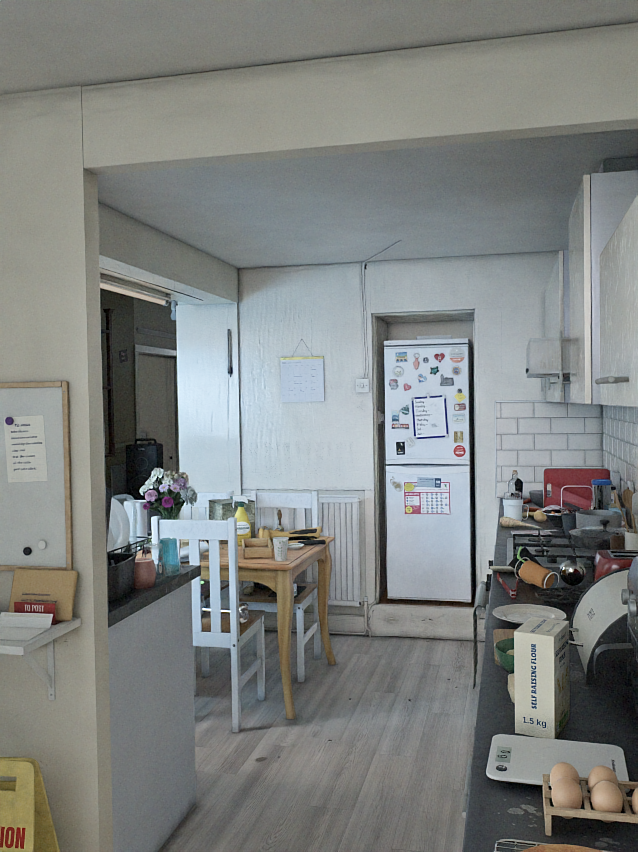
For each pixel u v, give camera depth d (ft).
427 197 11.638
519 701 4.830
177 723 9.523
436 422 16.909
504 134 6.644
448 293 16.525
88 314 7.471
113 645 8.016
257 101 7.003
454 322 18.881
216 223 13.102
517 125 6.517
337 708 13.072
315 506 15.519
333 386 17.133
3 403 7.632
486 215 12.836
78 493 7.512
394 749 11.500
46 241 7.506
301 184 10.838
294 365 17.269
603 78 6.358
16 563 7.654
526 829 3.769
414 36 6.486
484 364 16.406
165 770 9.183
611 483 12.434
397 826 9.418
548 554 10.282
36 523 7.592
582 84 6.395
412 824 9.458
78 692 7.577
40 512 7.579
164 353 25.607
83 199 7.407
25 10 5.960
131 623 8.398
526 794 4.102
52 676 7.620
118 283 13.682
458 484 16.863
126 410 23.154
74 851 7.640
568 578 8.538
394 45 6.644
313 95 6.889
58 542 7.546
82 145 7.393
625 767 4.256
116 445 22.418
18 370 7.614
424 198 11.693
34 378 7.579
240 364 17.591
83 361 7.458
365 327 16.910
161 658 9.106
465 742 11.698
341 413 17.113
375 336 17.094
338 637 17.009
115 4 5.892
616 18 6.232
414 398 16.984
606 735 4.803
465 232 14.114
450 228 13.766
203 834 9.310
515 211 12.593
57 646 7.612
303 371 17.228
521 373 16.245
